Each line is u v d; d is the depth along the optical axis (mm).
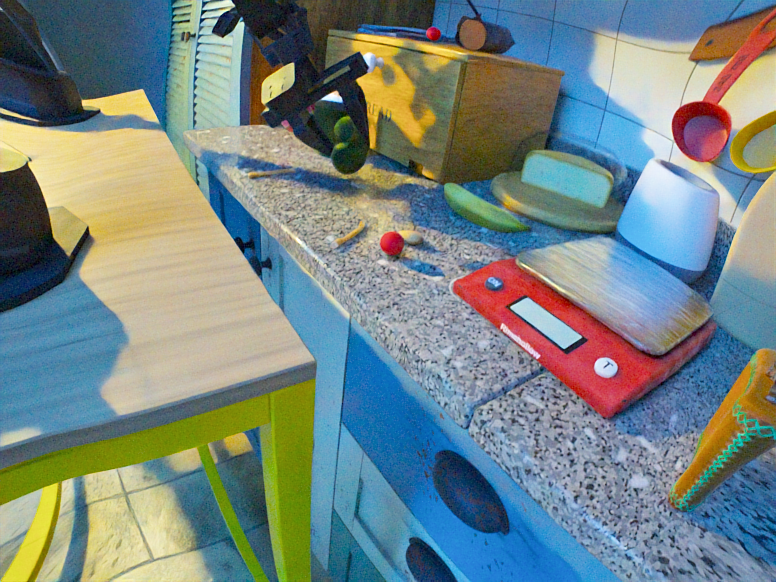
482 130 701
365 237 524
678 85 599
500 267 438
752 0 538
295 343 290
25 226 295
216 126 1041
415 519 526
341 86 550
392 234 472
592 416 322
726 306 446
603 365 332
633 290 411
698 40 567
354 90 557
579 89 771
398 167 769
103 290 310
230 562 997
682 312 390
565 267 432
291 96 474
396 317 396
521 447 291
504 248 546
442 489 412
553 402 330
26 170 301
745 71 541
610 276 429
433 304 421
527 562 373
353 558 777
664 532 233
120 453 234
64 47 1718
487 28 674
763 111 534
